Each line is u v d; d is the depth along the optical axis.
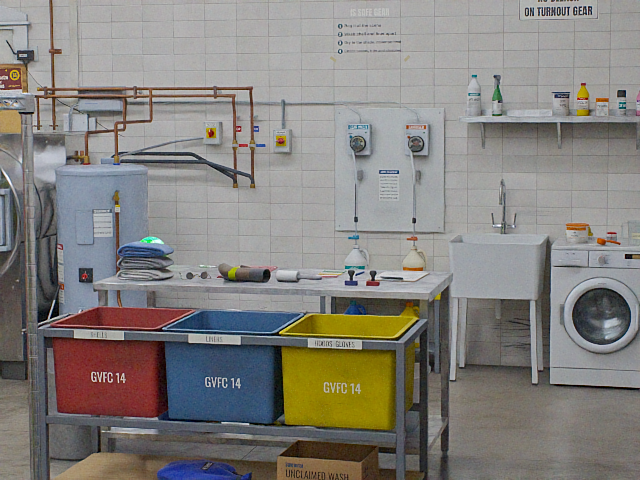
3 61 9.615
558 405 7.869
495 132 8.876
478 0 8.816
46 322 6.103
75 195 8.491
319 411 5.615
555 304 8.320
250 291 6.218
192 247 9.438
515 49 8.793
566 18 8.697
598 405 7.866
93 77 9.479
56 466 6.634
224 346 5.673
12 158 8.786
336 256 9.207
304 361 5.601
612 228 8.767
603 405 7.866
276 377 5.699
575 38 8.700
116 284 6.366
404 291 6.065
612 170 8.730
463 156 8.940
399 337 5.589
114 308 6.307
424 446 6.048
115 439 6.908
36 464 3.086
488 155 8.903
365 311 8.981
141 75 9.396
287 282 6.370
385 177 9.055
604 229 8.779
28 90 9.601
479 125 8.896
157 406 5.801
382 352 5.519
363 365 5.545
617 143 8.705
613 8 8.627
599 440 7.079
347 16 9.024
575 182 8.791
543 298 8.914
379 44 8.994
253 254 9.341
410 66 8.961
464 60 8.875
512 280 8.357
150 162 9.328
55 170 8.636
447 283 6.546
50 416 5.850
